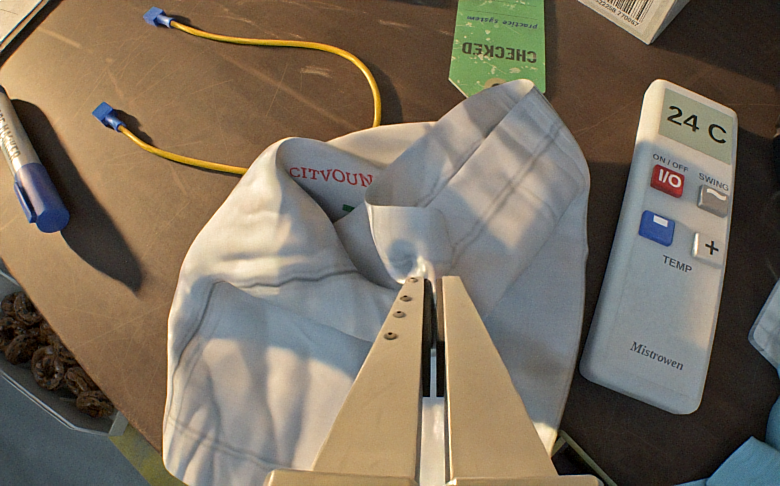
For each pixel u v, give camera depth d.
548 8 0.247
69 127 0.231
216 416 0.165
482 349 0.095
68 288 0.196
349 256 0.165
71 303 0.194
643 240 0.175
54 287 0.197
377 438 0.072
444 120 0.180
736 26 0.243
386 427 0.075
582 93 0.224
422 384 0.110
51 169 0.221
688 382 0.154
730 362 0.173
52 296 0.195
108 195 0.213
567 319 0.172
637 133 0.211
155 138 0.224
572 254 0.188
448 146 0.175
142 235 0.204
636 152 0.200
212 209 0.207
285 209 0.147
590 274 0.190
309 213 0.150
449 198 0.167
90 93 0.239
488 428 0.073
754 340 0.172
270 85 0.232
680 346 0.159
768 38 0.240
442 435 0.159
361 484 0.059
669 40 0.238
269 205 0.148
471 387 0.084
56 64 0.251
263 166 0.152
